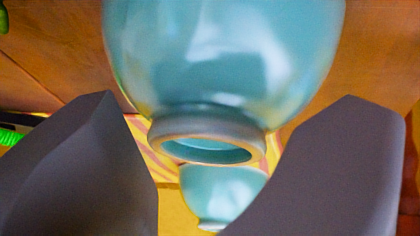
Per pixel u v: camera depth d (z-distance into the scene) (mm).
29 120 378
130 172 153
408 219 706
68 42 246
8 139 403
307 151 94
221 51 145
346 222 76
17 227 97
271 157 429
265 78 152
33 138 123
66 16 220
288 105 166
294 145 97
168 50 149
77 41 244
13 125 387
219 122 154
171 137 160
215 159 194
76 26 228
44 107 363
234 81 150
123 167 147
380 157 91
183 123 154
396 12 186
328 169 89
